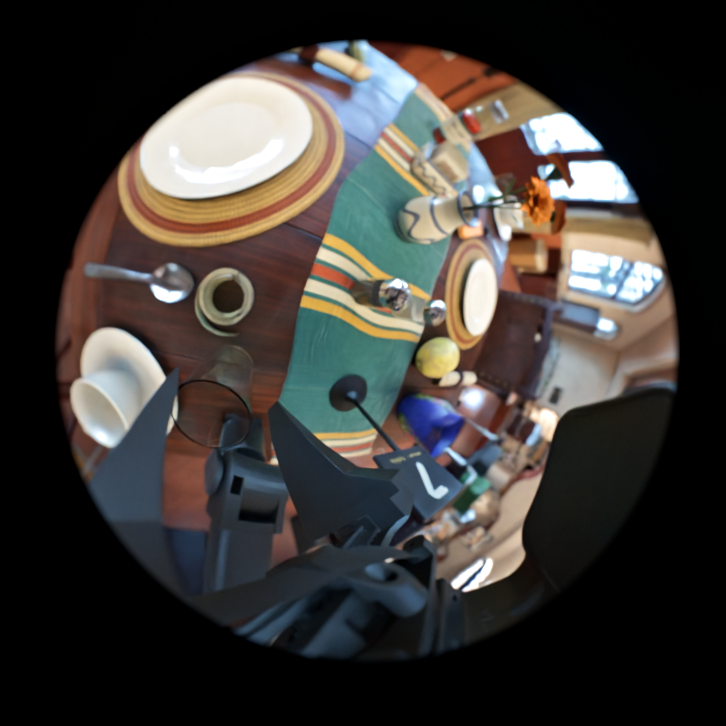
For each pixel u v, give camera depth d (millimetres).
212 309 124
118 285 60
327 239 177
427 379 375
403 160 173
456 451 3762
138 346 86
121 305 69
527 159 719
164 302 104
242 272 144
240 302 154
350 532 51
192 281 112
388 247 220
